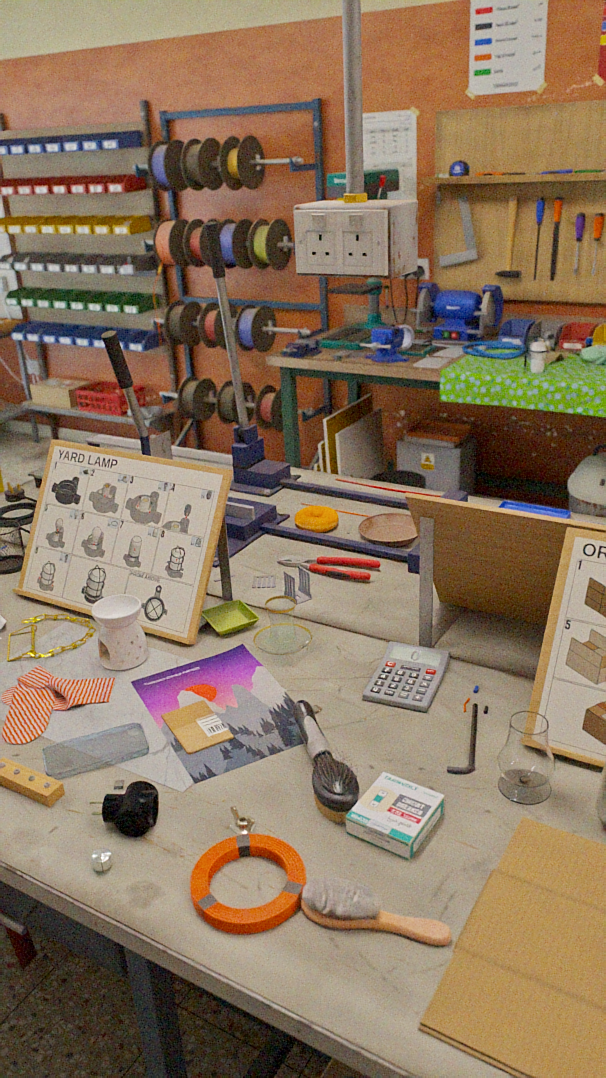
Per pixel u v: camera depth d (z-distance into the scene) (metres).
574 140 3.267
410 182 3.677
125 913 1.013
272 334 4.126
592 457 3.413
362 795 1.176
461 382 3.144
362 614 1.623
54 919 1.182
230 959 0.949
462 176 3.385
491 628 1.555
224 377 4.583
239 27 3.806
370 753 1.255
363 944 0.959
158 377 4.819
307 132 3.829
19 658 1.526
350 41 1.160
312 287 4.110
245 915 0.981
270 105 3.834
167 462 1.620
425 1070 0.826
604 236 3.341
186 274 4.456
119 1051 1.722
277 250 3.843
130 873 1.069
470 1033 0.850
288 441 3.718
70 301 4.646
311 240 1.254
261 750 1.272
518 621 1.573
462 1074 0.821
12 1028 1.778
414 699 1.344
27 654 1.524
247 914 0.981
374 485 2.221
